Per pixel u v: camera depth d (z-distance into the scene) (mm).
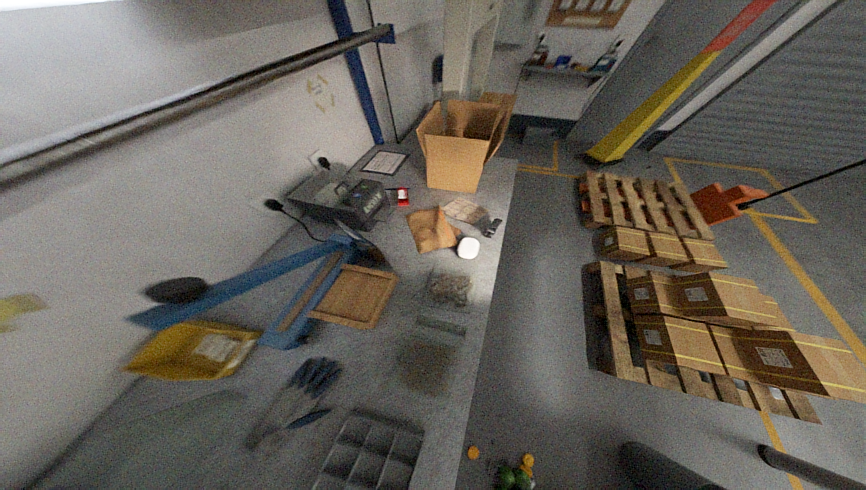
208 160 427
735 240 1665
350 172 859
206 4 356
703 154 2330
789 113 1839
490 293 559
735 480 879
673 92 1510
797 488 870
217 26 377
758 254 1588
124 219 348
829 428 988
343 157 820
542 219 1753
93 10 268
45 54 249
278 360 456
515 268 1465
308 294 482
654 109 1629
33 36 240
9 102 240
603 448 928
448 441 385
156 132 350
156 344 414
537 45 1798
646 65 1774
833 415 1017
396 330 498
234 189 491
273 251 622
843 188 2107
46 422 341
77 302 331
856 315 1320
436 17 1178
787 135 1995
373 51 783
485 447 921
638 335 1094
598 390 1055
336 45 440
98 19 273
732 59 1636
